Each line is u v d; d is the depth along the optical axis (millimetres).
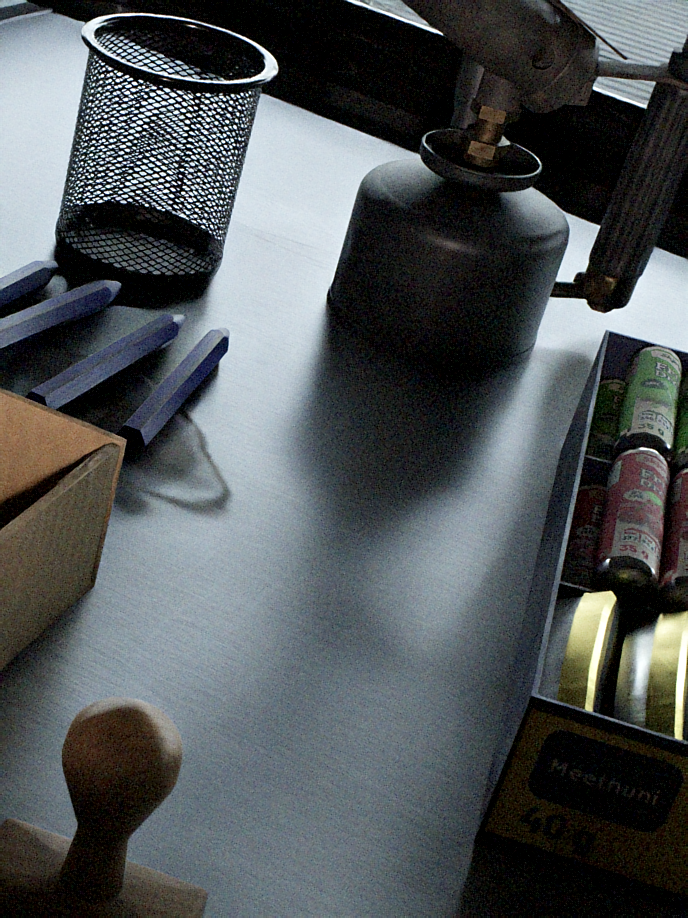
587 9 4636
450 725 661
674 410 757
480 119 872
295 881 583
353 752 640
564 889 600
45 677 647
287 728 645
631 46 4446
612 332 805
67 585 670
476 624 716
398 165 907
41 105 1085
